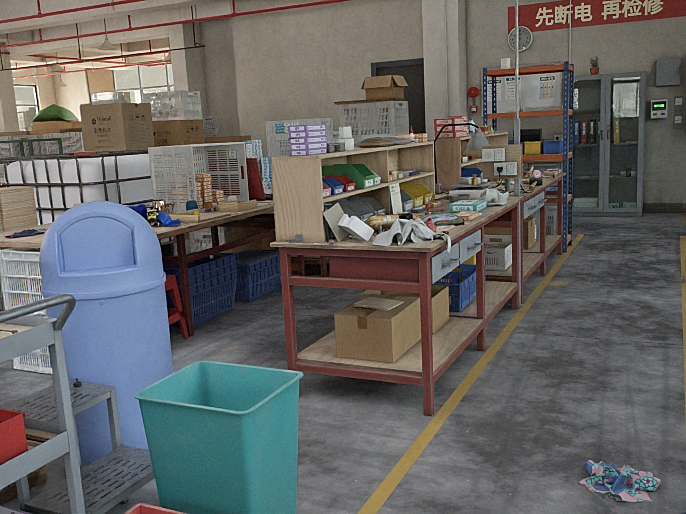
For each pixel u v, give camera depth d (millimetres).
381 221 3384
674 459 2615
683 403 3111
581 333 4187
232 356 4087
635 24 8735
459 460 2692
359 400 3333
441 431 2953
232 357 4069
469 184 4495
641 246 6819
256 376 2141
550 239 6363
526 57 9368
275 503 1998
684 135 8736
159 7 10279
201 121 9022
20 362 4024
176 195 4998
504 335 4222
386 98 7783
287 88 10997
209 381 2223
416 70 10062
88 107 7863
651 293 5030
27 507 2101
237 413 1798
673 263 5984
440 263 3131
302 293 5575
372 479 2580
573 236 7583
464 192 4450
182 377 2148
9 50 12511
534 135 9340
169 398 2091
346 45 10437
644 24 8692
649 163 8969
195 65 11967
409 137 4382
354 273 3188
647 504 2324
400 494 2466
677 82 8588
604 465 2574
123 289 2560
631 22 8750
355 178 3576
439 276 3124
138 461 2341
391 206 3962
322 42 10593
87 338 2558
